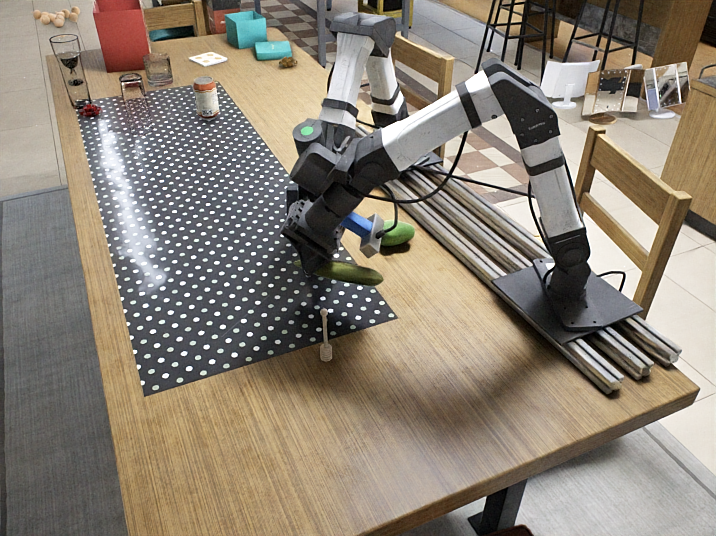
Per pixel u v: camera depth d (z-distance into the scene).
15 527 1.625
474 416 0.974
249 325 1.136
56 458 1.794
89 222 1.408
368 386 1.022
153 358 1.068
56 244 2.647
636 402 0.998
